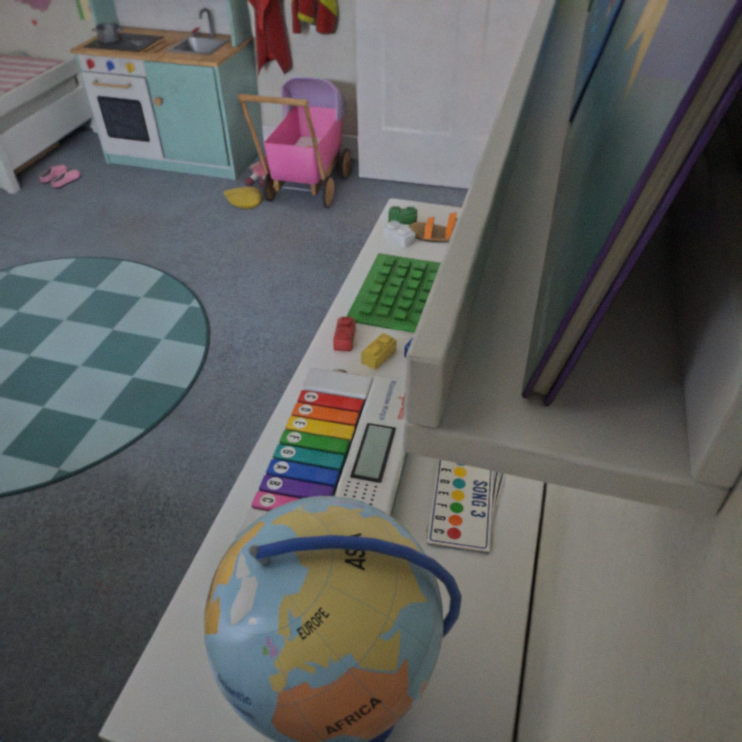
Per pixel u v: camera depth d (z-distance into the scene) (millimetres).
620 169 188
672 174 162
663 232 300
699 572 210
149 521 1746
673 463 202
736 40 140
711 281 215
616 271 183
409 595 499
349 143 3256
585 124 302
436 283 222
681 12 181
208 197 3033
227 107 2946
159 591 1599
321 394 940
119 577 1627
